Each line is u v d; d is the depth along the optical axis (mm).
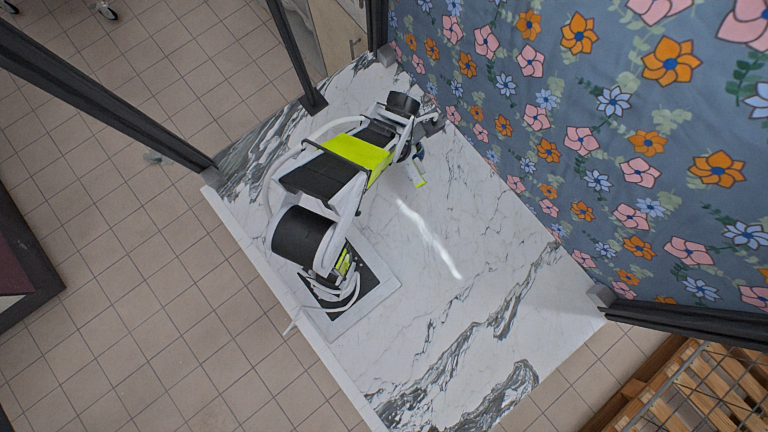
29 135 1734
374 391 661
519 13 424
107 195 1674
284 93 1788
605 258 615
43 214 1653
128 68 1812
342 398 1497
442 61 639
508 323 687
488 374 668
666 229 454
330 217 729
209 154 1719
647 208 457
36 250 1579
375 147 376
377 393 660
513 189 734
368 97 785
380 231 723
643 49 331
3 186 1670
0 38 323
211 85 1795
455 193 741
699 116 328
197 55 1830
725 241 393
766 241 353
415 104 510
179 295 1582
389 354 674
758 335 397
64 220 1648
